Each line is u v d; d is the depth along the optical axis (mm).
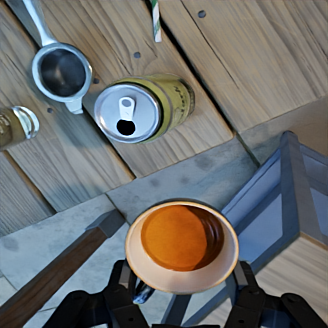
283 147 885
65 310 161
